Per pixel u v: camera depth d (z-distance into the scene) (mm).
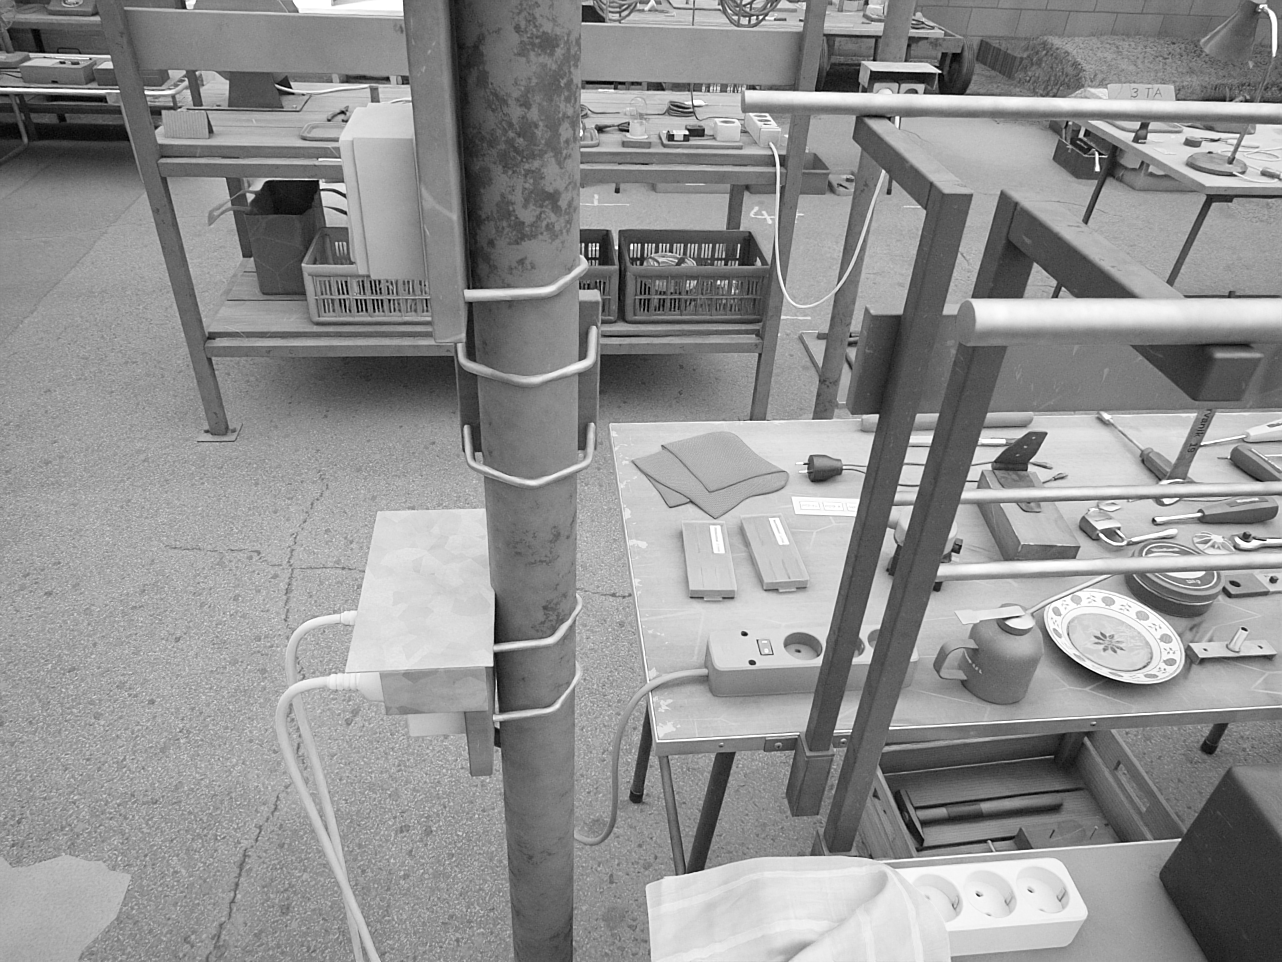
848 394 670
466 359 525
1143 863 787
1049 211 440
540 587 607
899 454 666
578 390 592
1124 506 1211
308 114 2385
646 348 2531
